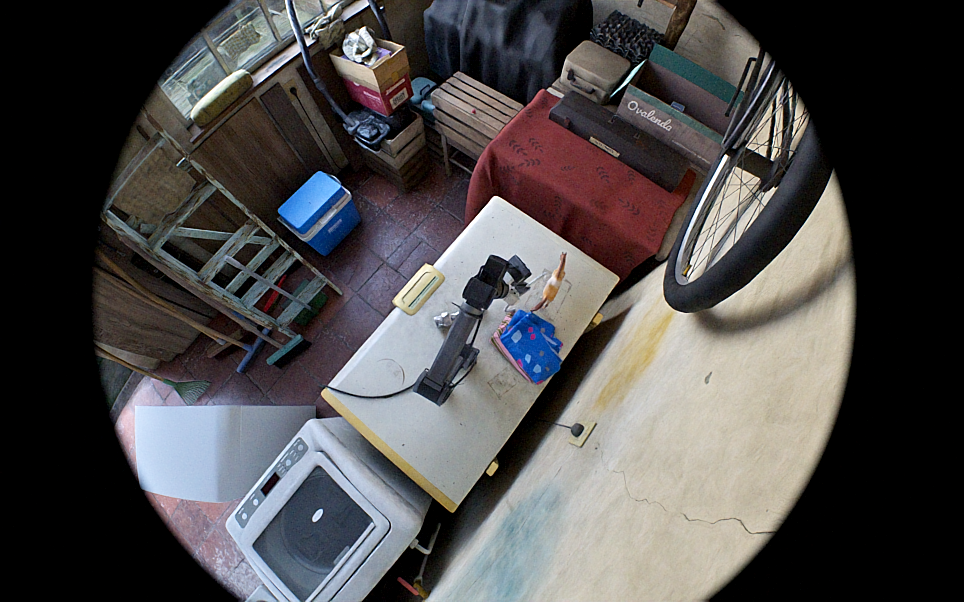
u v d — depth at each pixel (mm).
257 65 1617
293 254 1831
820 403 275
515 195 1630
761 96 490
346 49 1739
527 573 595
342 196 2087
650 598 306
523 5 1525
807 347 345
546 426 1317
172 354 2093
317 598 917
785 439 296
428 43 1966
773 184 551
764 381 388
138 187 1103
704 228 1102
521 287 1015
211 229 1880
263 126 1782
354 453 1182
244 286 2284
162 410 1190
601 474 635
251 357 2094
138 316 1694
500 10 1553
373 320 2206
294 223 1956
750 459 327
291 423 1680
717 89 1309
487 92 1844
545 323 1257
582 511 595
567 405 1248
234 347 2116
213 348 2035
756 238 392
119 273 1386
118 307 1546
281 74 1686
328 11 1711
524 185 1525
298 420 1757
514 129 1496
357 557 962
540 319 1258
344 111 2154
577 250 1364
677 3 1407
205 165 1632
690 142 1384
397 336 1261
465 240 1383
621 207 1380
